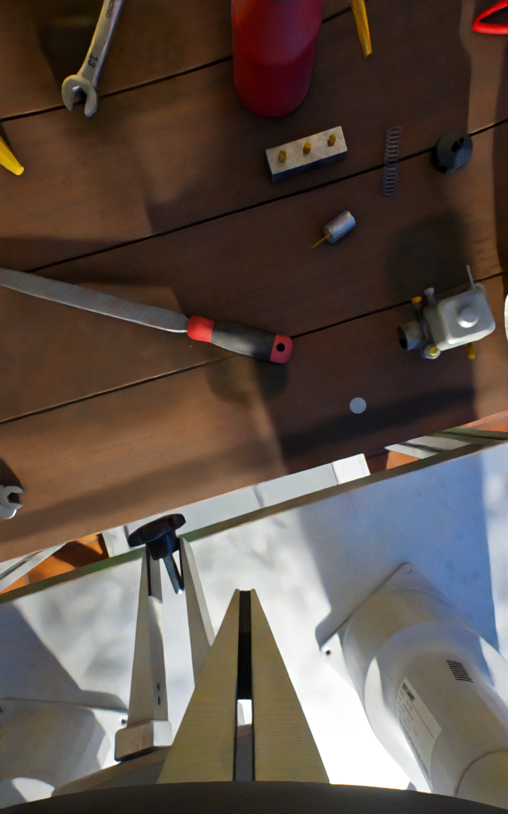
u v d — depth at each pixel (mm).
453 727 311
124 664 461
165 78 454
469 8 457
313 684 463
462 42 457
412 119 458
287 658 463
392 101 457
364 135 458
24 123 455
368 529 461
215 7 455
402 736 385
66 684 461
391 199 459
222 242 458
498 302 462
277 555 461
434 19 457
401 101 458
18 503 456
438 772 306
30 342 457
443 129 458
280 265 459
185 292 459
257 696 108
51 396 459
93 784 237
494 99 458
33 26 453
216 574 461
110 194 456
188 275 458
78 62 454
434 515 462
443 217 460
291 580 461
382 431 463
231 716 101
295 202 458
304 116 457
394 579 457
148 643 264
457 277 461
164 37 454
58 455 460
